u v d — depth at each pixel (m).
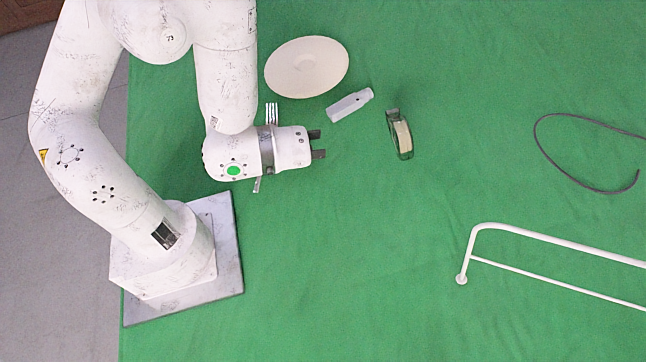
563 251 0.631
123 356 0.659
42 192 2.072
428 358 0.585
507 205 0.685
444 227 0.683
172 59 0.467
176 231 0.642
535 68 0.825
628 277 0.597
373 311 0.632
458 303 0.617
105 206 0.517
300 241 0.713
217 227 0.742
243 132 0.644
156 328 0.674
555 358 0.560
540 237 0.442
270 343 0.632
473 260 0.647
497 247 0.651
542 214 0.667
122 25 0.428
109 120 2.266
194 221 0.666
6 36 2.886
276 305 0.661
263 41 1.008
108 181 0.501
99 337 1.625
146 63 1.039
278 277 0.685
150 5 0.422
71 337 1.644
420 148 0.772
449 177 0.730
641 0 0.873
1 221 2.017
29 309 1.740
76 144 0.502
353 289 0.654
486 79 0.831
